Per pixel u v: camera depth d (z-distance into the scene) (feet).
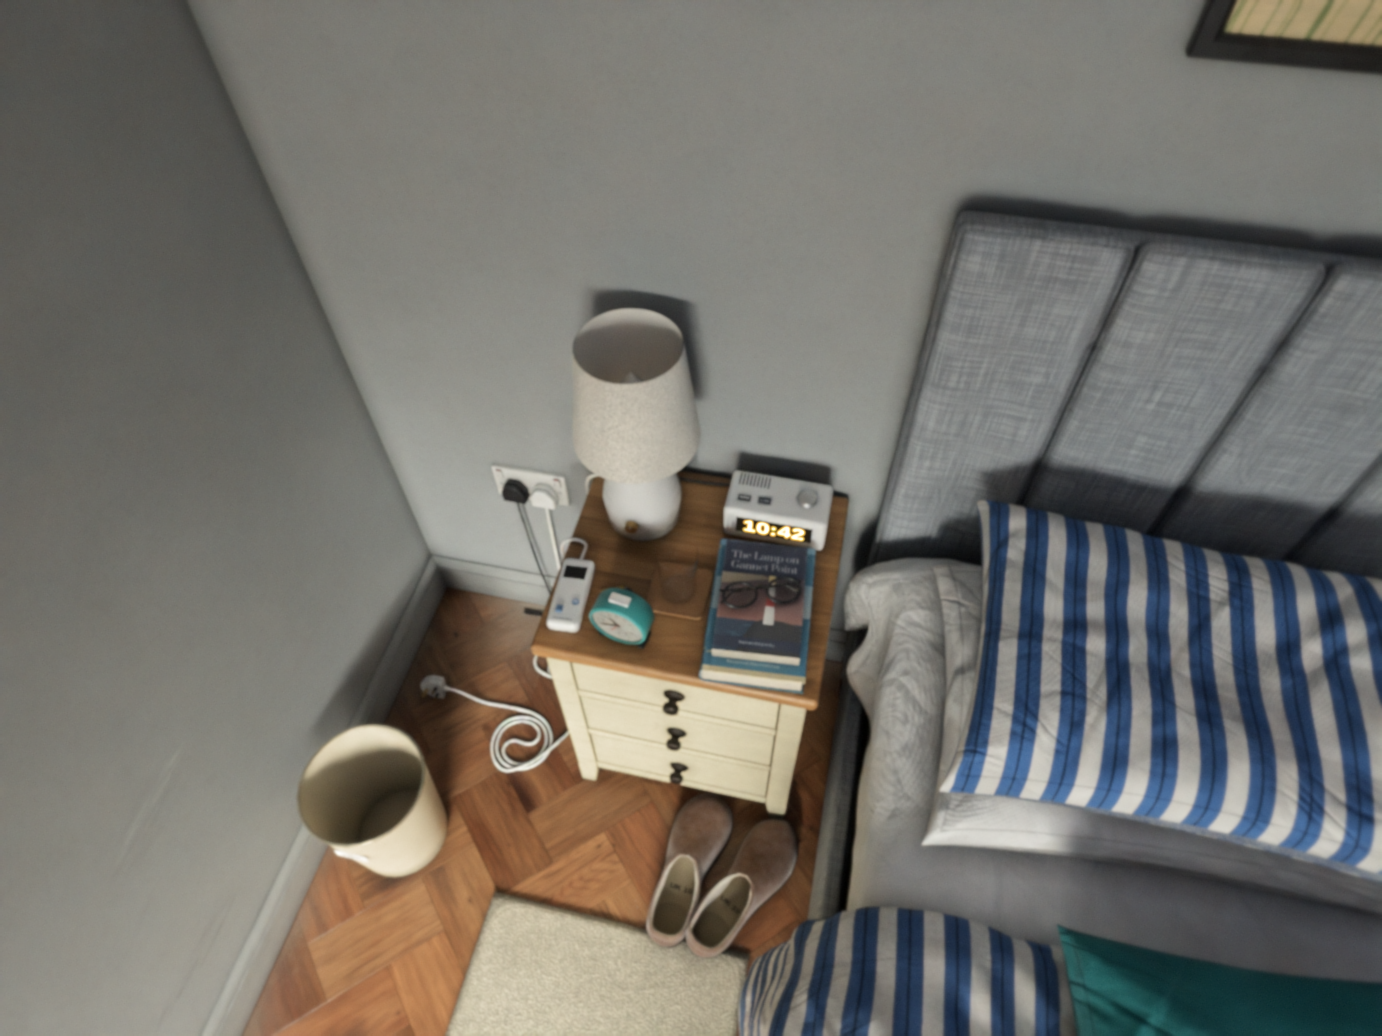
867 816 4.018
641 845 5.796
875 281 3.906
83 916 3.865
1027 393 3.891
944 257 3.735
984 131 3.280
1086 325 3.561
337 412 5.139
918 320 4.021
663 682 4.608
